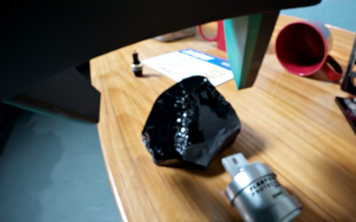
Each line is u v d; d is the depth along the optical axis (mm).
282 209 63
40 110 55
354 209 80
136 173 110
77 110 71
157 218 85
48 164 1060
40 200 807
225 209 91
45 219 715
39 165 1036
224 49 335
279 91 208
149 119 135
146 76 241
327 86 224
